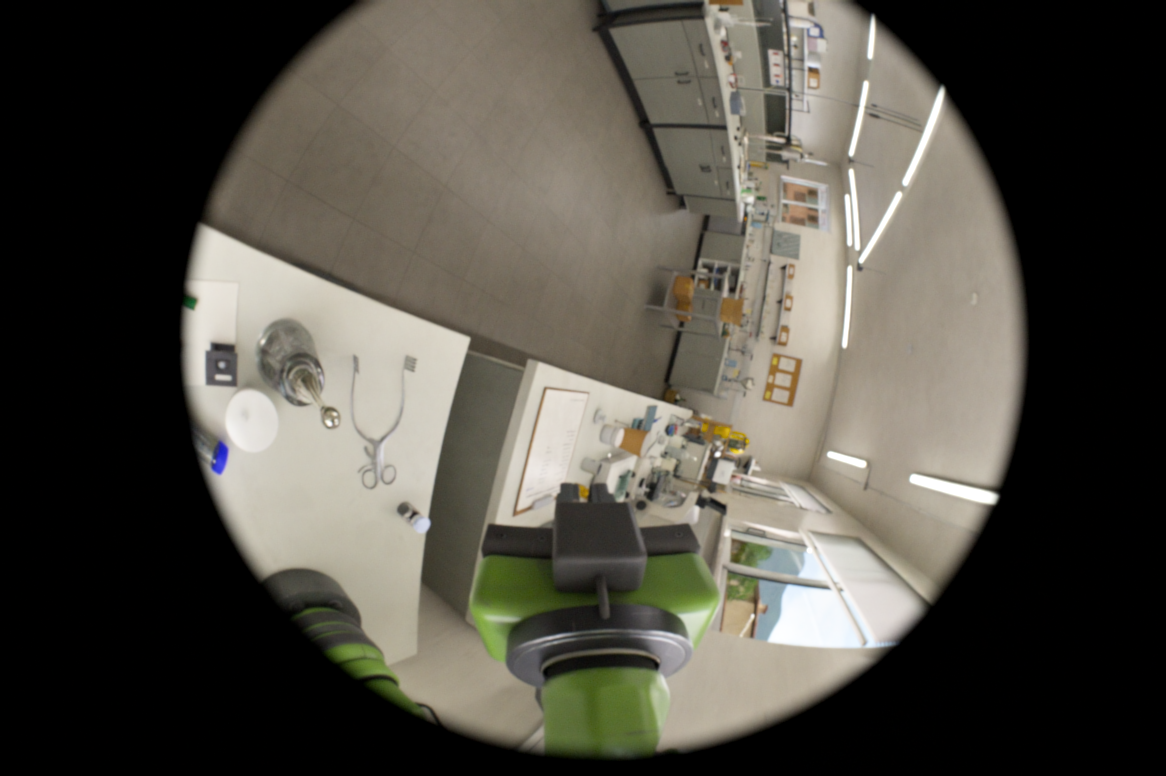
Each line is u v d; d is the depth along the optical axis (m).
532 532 0.131
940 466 1.333
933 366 1.792
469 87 1.165
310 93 0.552
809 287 5.648
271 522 0.197
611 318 3.177
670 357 5.687
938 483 1.228
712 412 5.839
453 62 1.021
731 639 0.725
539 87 1.560
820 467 4.438
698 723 0.342
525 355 2.111
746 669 0.553
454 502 0.677
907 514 1.536
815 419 5.090
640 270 3.598
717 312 3.603
